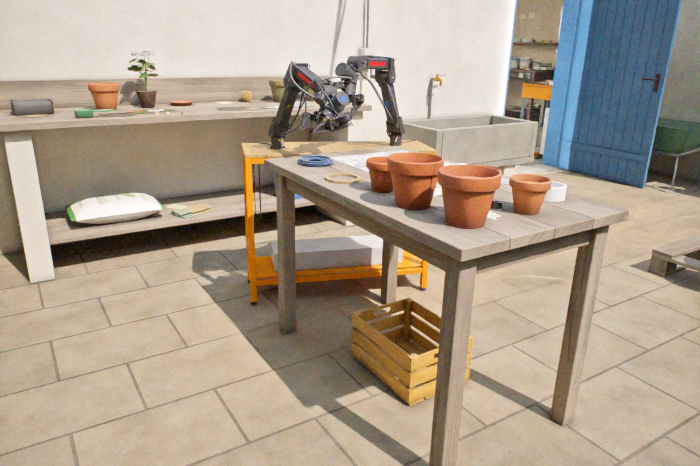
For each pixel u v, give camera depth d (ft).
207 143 12.574
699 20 17.399
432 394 6.856
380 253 9.538
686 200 15.944
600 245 5.700
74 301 9.115
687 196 16.374
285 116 8.453
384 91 8.690
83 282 9.818
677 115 18.416
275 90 12.291
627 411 6.682
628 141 17.293
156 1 11.168
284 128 8.640
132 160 11.806
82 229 10.331
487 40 16.159
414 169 5.180
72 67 10.712
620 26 16.932
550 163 20.065
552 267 10.943
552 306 9.315
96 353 7.645
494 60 16.533
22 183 9.201
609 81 17.514
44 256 9.708
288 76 7.960
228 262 10.831
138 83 11.375
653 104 16.453
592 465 5.811
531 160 15.973
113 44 10.976
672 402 6.870
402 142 9.534
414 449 5.982
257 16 12.350
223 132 12.701
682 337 8.414
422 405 6.708
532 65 31.671
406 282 10.114
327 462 5.770
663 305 9.441
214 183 12.939
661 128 16.852
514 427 6.360
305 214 13.896
